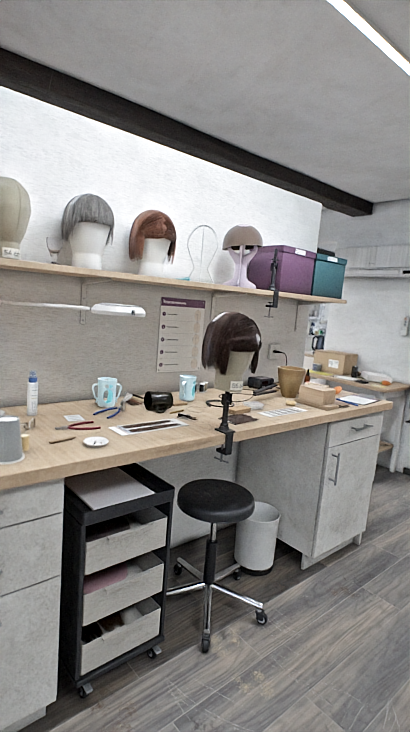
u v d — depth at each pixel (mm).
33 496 1173
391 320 3858
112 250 1850
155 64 1912
